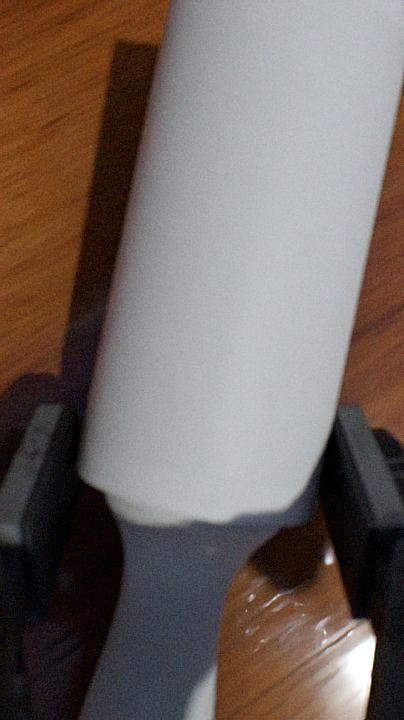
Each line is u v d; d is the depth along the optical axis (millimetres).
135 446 99
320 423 107
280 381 99
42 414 115
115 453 102
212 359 97
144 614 114
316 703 140
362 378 153
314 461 107
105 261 153
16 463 102
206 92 100
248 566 143
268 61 97
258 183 97
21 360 147
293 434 101
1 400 145
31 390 146
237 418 97
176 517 101
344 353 112
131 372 102
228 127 98
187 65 103
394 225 160
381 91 105
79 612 139
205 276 97
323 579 144
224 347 97
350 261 106
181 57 105
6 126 156
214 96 99
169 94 106
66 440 114
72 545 141
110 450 102
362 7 100
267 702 139
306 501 107
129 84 161
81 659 137
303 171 98
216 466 97
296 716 139
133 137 158
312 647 142
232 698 138
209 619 116
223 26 100
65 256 152
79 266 152
